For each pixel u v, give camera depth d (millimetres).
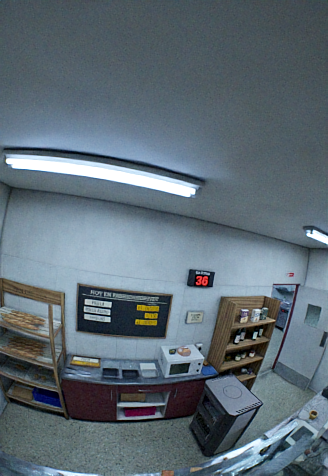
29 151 649
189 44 201
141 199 1563
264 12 85
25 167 720
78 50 196
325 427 358
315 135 356
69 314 1617
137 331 1828
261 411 1584
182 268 2026
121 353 1779
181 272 2022
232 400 1158
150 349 1889
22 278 1452
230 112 396
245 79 266
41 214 1544
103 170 798
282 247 2575
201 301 2093
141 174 884
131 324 1810
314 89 210
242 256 2295
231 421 945
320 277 2508
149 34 179
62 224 1623
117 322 1763
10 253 1412
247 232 2325
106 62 249
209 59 234
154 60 252
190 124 488
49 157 698
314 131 343
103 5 94
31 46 134
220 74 271
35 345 1310
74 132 556
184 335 2024
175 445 1085
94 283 1718
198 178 926
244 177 797
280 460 279
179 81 314
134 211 1863
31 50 146
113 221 1795
